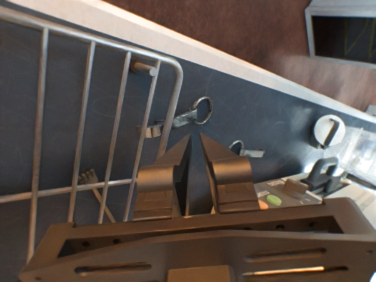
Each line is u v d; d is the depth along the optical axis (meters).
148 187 0.125
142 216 0.113
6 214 0.163
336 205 0.106
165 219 0.113
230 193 0.118
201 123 0.248
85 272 0.100
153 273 0.099
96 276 0.099
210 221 0.107
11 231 0.169
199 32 1.242
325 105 0.475
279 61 1.838
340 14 1.611
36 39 0.135
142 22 0.172
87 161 0.186
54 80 0.149
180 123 0.220
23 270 0.097
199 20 1.212
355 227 0.096
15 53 0.132
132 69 0.171
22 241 0.178
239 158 0.127
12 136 0.146
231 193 0.118
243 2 1.356
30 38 0.133
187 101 0.229
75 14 0.142
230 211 0.110
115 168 0.206
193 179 0.286
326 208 0.106
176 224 0.108
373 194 0.483
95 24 0.151
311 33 1.886
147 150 0.221
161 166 0.130
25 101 0.143
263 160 0.390
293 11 1.698
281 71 1.914
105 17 0.153
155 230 0.107
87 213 0.206
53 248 0.105
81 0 0.142
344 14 1.594
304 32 1.905
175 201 0.128
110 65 0.168
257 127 0.335
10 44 0.129
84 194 0.196
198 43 0.214
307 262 0.096
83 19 0.146
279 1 1.556
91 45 0.128
